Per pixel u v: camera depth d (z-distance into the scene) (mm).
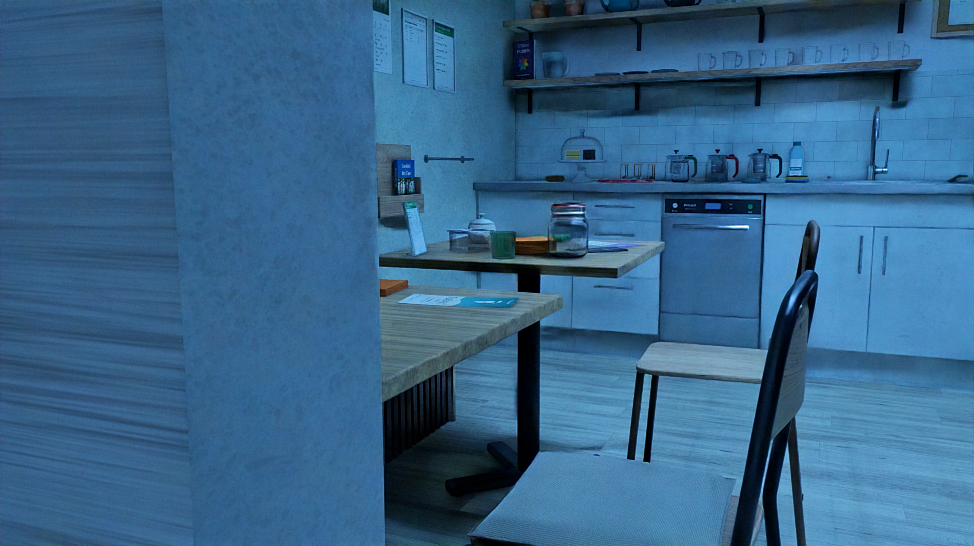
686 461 2632
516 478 2413
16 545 490
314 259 519
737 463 2615
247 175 455
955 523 2190
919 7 3781
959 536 2115
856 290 3511
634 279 3896
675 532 1067
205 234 427
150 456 436
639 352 4001
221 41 431
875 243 3457
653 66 4294
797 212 3564
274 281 482
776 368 884
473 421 3043
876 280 3475
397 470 2559
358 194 565
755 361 2141
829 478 2494
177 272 411
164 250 413
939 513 2251
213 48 426
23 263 455
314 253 519
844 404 3257
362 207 570
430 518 2212
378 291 597
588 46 4419
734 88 4139
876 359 3576
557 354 4114
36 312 457
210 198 429
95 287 436
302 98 499
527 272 2003
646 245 2439
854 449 2746
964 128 3765
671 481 1234
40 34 427
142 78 403
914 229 3392
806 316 1036
